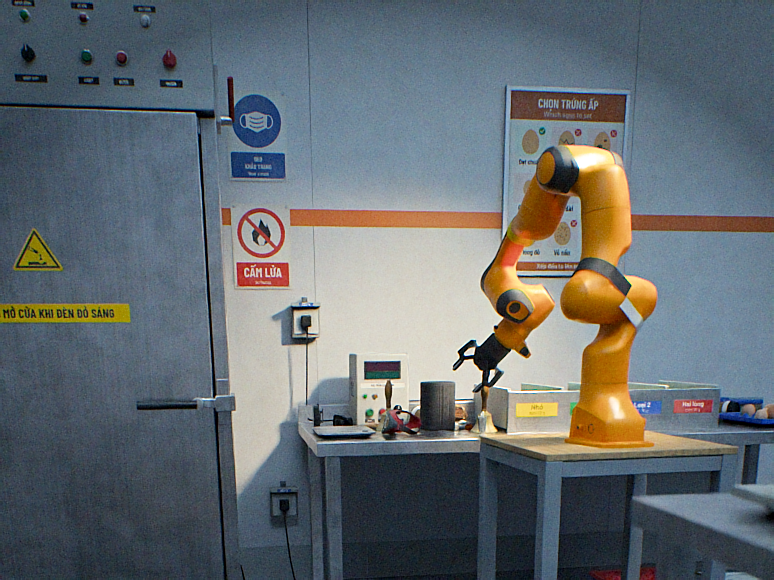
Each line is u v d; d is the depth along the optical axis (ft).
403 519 10.830
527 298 7.644
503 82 9.679
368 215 9.813
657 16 9.761
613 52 9.786
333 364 10.189
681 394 8.774
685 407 8.817
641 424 6.523
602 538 11.318
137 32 6.623
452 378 10.463
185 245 7.075
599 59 9.781
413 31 9.395
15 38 6.504
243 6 9.069
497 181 9.948
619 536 11.350
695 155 10.237
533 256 10.193
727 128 10.215
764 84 10.151
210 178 7.107
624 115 9.941
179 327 7.234
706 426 8.911
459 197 9.926
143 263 7.059
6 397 7.157
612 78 9.857
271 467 10.389
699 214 10.429
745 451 10.966
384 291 10.065
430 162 9.775
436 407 8.850
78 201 6.862
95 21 6.560
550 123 9.832
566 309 6.464
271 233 9.689
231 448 7.711
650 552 11.485
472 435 8.419
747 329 10.912
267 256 9.746
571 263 10.288
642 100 9.974
